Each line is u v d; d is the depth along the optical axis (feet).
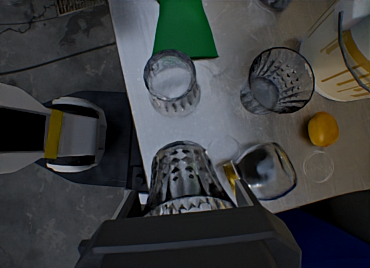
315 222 2.081
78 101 1.905
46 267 3.950
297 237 1.893
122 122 3.505
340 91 1.057
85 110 1.922
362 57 0.804
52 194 4.024
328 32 0.917
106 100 3.531
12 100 1.259
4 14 4.239
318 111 1.231
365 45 0.775
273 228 0.351
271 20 1.267
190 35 1.242
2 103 1.217
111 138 3.494
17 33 4.219
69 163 1.861
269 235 0.341
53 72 4.157
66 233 3.977
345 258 1.493
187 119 1.245
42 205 4.016
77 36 4.187
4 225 4.011
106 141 3.493
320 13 1.263
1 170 1.228
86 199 4.005
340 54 0.879
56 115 1.570
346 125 1.222
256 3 1.275
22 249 3.979
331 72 0.990
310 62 1.115
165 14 1.249
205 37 1.247
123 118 3.508
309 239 1.798
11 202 4.032
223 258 0.315
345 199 2.546
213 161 1.228
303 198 1.205
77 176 3.472
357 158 1.211
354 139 1.217
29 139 1.547
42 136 1.676
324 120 1.100
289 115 1.233
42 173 4.050
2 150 1.352
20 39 4.211
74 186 4.023
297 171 1.215
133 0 1.293
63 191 4.022
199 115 1.244
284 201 1.207
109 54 4.150
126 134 3.493
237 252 0.322
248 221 0.372
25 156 1.345
